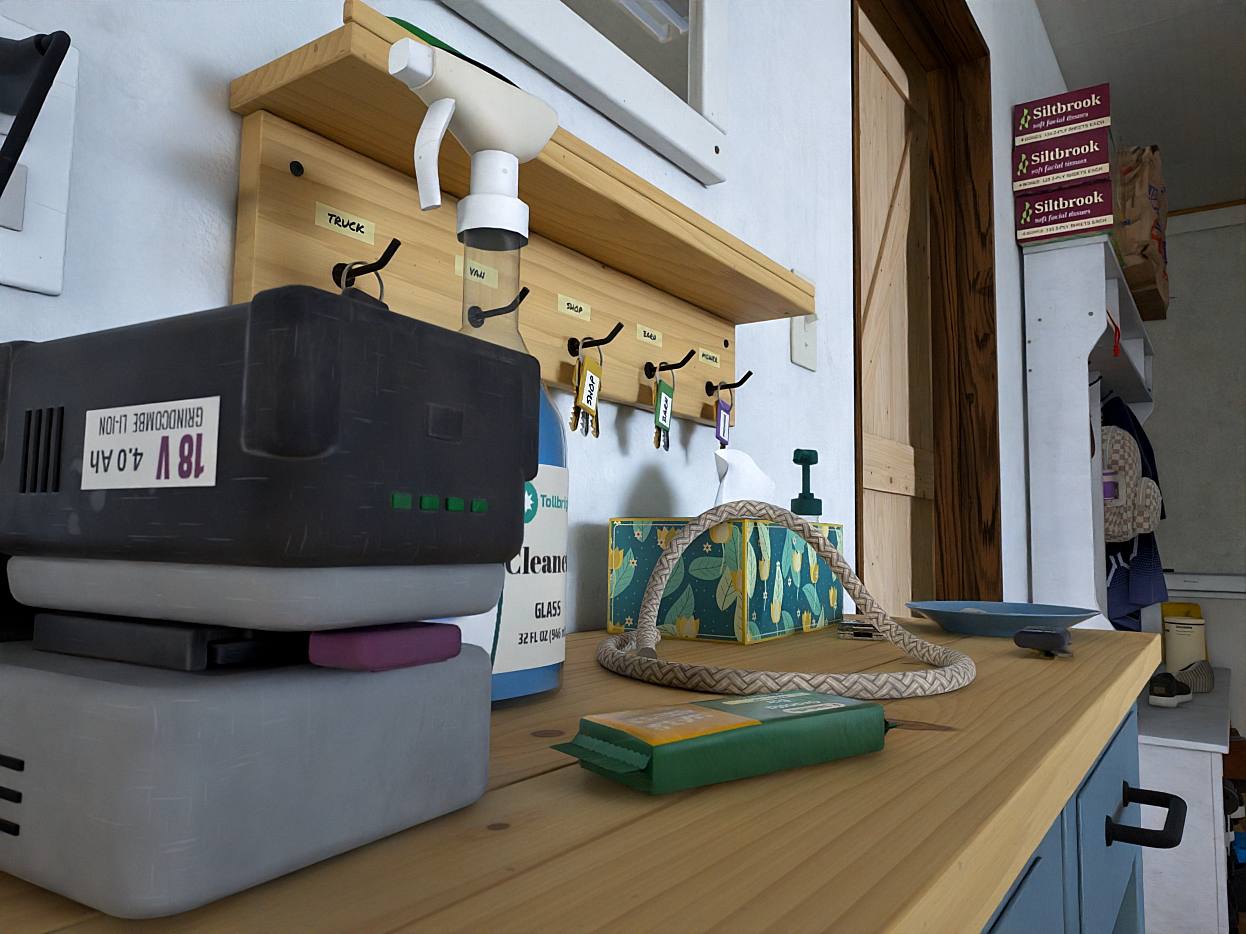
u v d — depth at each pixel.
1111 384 3.009
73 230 0.395
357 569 0.173
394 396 0.177
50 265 0.382
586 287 0.681
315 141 0.481
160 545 0.175
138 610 0.185
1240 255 4.058
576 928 0.160
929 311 2.232
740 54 0.963
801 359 1.055
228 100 0.460
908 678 0.404
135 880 0.153
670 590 0.641
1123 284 2.472
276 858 0.172
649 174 0.799
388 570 0.179
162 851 0.154
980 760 0.290
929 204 2.064
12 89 0.352
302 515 0.160
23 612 0.228
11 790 0.171
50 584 0.201
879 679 0.399
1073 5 2.625
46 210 0.382
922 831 0.217
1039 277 2.211
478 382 0.199
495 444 0.204
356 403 0.168
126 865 0.153
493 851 0.199
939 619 0.711
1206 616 3.567
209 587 0.171
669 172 0.828
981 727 0.343
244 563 0.165
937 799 0.245
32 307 0.381
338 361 0.165
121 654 0.192
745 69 0.972
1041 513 2.163
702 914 0.167
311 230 0.477
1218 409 4.056
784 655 0.555
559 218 0.605
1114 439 2.843
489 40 0.628
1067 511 2.131
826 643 0.626
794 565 0.685
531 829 0.214
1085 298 2.147
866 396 1.794
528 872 0.186
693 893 0.177
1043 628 0.575
